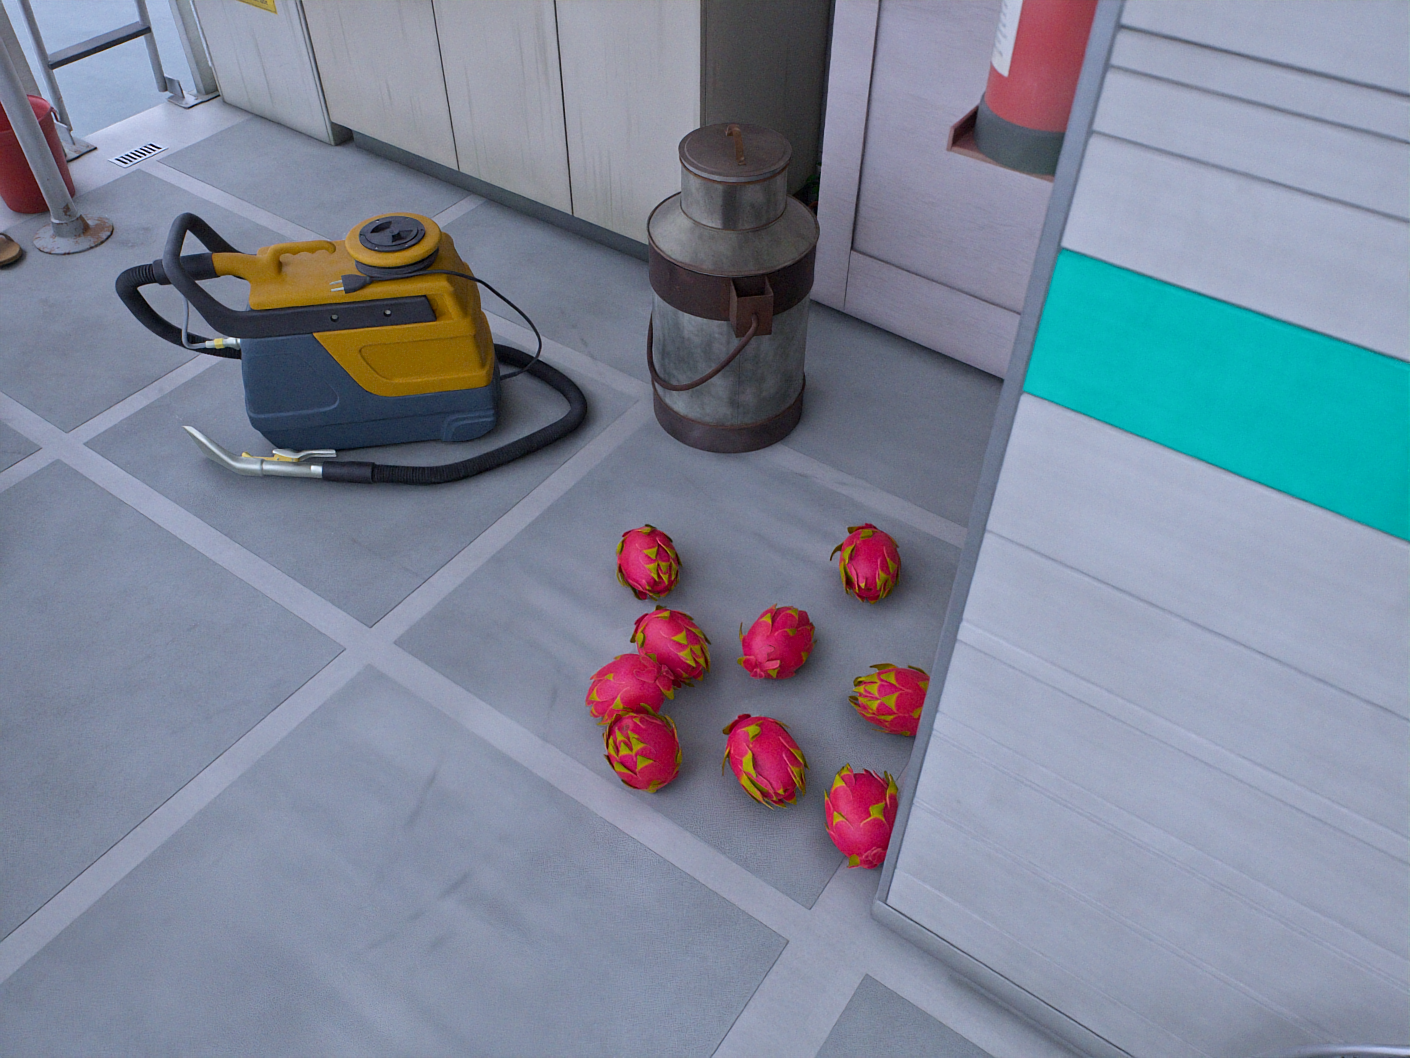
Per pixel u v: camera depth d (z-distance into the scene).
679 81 2.101
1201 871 1.021
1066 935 1.210
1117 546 0.857
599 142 2.312
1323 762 0.864
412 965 1.395
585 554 1.886
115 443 2.076
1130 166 0.680
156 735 1.629
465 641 1.754
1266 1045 1.118
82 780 1.576
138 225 2.613
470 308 1.921
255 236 2.582
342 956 1.402
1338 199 0.623
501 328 2.338
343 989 1.373
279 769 1.590
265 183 2.753
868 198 2.169
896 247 2.195
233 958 1.399
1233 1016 1.122
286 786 1.571
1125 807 1.030
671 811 1.547
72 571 1.853
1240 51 0.608
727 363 1.816
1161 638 0.886
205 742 1.621
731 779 1.583
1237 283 0.684
